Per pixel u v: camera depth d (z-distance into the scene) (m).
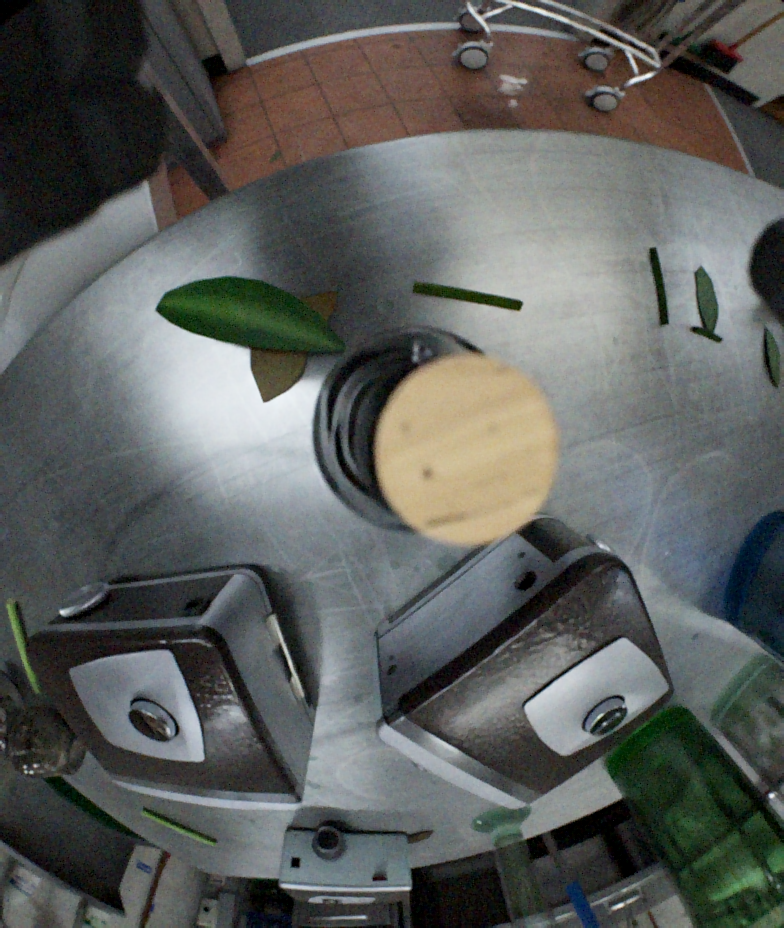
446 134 0.074
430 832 0.245
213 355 0.101
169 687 0.087
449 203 0.088
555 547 0.103
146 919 0.866
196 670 0.087
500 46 0.380
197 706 0.092
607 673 0.102
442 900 1.413
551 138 0.074
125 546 0.123
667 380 0.119
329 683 0.160
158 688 0.087
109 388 0.098
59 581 0.125
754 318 0.106
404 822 0.232
